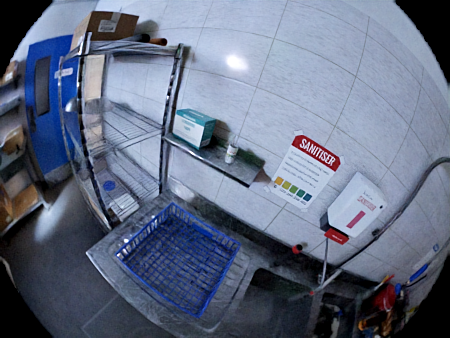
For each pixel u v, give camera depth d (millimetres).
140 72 662
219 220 824
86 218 1236
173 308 405
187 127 538
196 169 760
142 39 363
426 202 212
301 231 632
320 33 279
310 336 318
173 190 900
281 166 557
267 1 283
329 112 396
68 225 1031
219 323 390
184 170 803
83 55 185
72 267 730
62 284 508
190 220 793
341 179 459
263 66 429
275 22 325
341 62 297
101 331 392
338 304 548
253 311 619
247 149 594
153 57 586
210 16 393
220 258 664
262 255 722
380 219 404
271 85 449
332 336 336
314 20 259
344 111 367
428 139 164
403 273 317
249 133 562
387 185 353
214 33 430
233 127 580
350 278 572
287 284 639
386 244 403
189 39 477
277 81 434
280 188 596
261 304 665
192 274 551
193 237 720
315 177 507
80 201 1346
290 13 282
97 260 423
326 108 396
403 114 228
